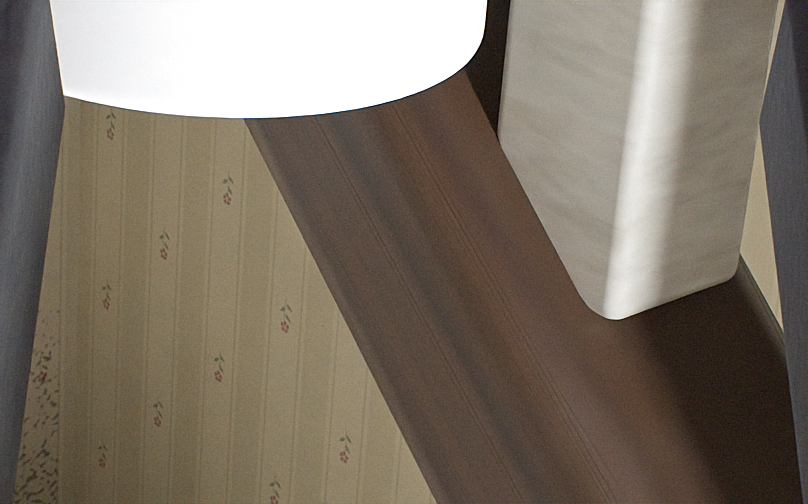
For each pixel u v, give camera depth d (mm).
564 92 362
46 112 69
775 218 69
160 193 2066
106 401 2220
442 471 385
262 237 1964
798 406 65
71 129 2135
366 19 172
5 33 66
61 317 2211
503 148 375
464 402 376
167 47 169
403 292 381
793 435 380
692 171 365
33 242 66
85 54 171
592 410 363
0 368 61
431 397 382
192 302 2068
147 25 169
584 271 368
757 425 377
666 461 363
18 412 64
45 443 2257
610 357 367
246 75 171
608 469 360
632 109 352
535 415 365
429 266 375
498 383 368
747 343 385
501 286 367
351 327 399
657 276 369
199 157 2007
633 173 356
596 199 362
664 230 365
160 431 2159
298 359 1966
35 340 2200
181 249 2062
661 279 370
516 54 368
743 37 361
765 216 1529
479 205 371
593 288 367
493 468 374
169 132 2033
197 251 2043
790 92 67
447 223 372
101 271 2172
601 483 360
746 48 362
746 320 387
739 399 378
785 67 68
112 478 2244
